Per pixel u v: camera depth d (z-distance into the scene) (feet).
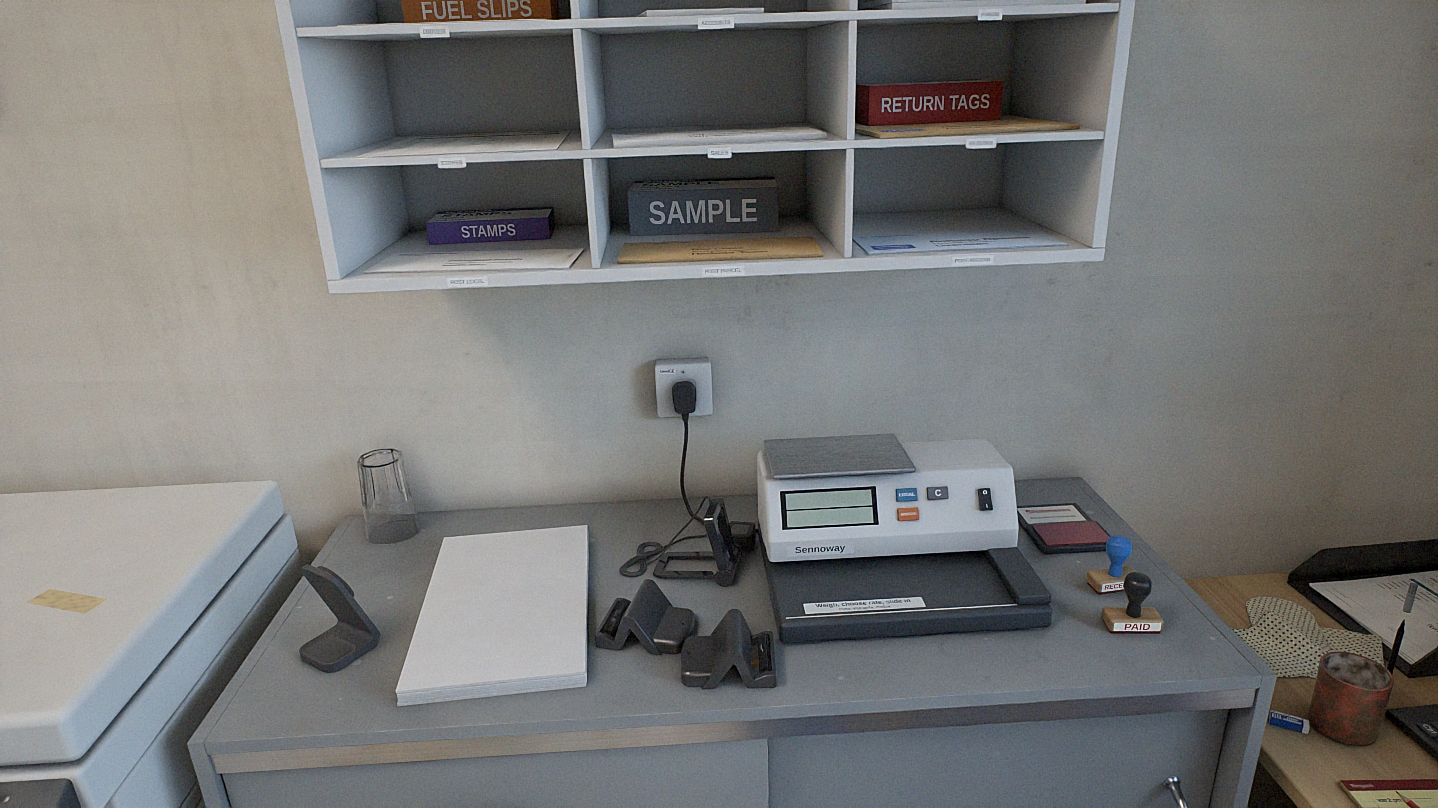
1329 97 4.338
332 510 4.811
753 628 3.760
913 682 3.409
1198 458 4.996
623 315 4.523
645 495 4.884
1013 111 4.194
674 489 4.881
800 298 4.543
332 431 4.653
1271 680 3.396
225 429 4.617
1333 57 4.273
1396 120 4.395
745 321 4.570
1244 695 3.430
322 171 3.232
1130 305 4.656
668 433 4.763
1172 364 4.786
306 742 3.247
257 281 4.360
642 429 4.747
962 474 3.995
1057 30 3.686
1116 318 4.677
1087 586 3.975
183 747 3.489
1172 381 4.821
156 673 3.365
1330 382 4.876
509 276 3.385
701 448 4.805
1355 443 5.018
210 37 3.972
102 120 4.066
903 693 3.353
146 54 3.981
